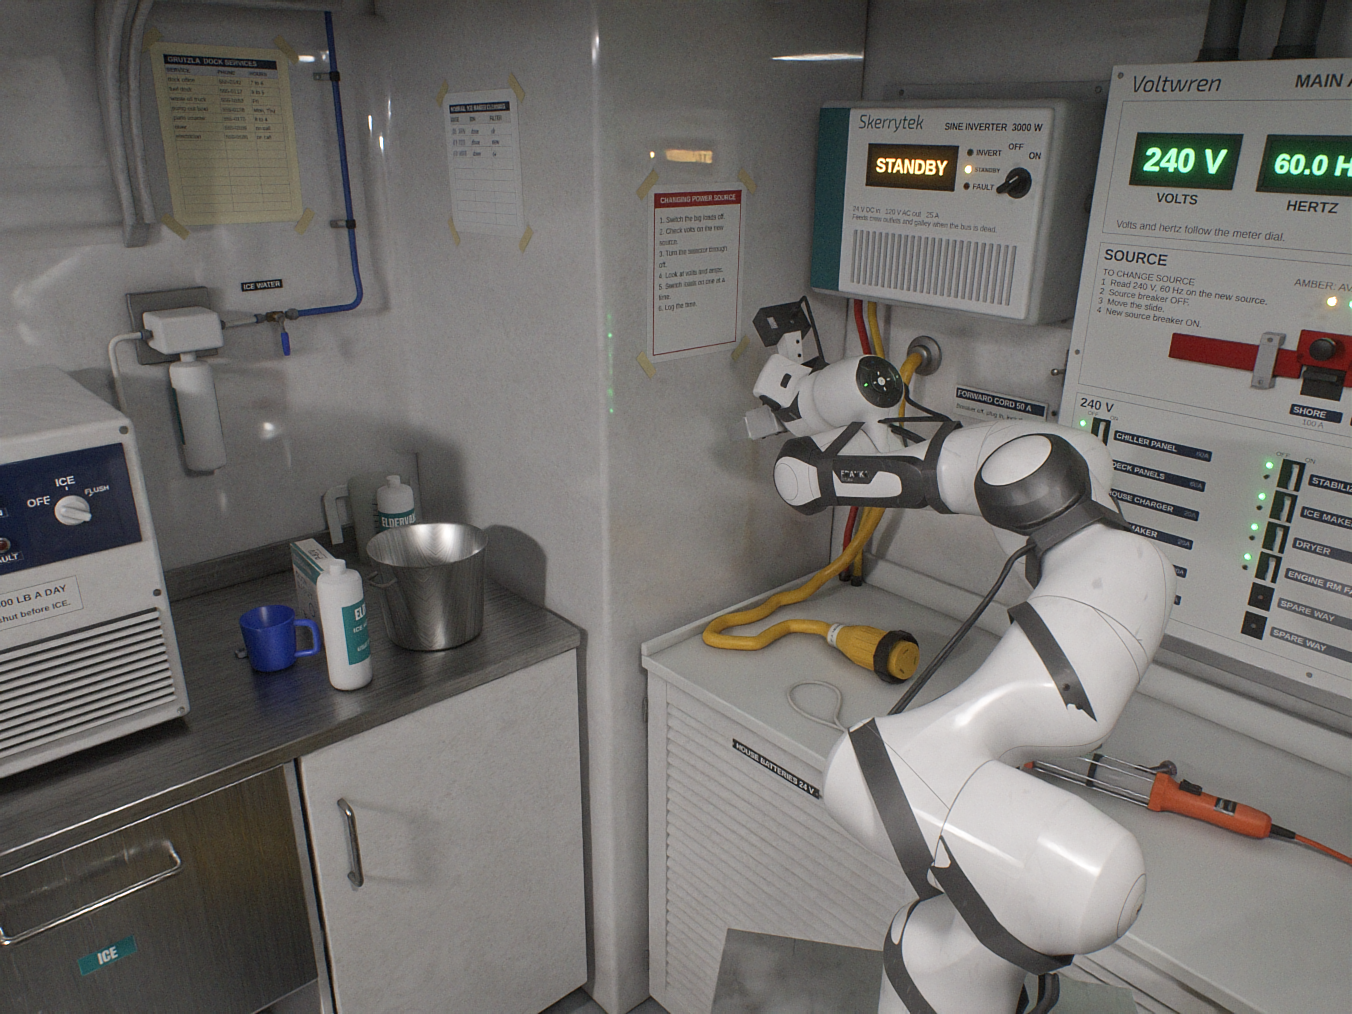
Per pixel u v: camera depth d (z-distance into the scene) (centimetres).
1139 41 144.8
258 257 183.1
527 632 178.4
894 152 157.2
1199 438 138.5
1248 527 136.6
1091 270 143.9
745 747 165.7
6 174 154.9
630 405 165.3
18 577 130.2
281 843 152.0
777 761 160.8
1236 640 141.5
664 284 162.6
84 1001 138.5
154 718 147.3
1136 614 82.9
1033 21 155.3
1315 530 130.5
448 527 182.0
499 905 186.6
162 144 167.9
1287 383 128.7
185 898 144.1
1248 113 124.6
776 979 108.3
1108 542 87.2
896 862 80.3
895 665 166.3
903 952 82.4
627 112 148.7
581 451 169.0
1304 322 125.6
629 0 143.5
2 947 125.7
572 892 199.0
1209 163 129.1
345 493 200.2
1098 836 71.6
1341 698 133.5
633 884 201.7
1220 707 158.2
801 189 177.2
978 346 176.2
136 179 161.1
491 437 189.9
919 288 160.1
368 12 183.6
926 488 113.0
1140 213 137.0
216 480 189.5
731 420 182.1
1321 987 111.4
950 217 152.8
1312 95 119.2
